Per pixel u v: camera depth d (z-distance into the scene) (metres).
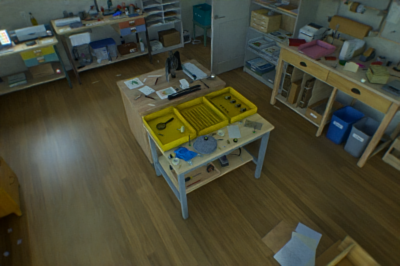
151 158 2.691
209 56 4.879
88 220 2.381
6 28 3.759
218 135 2.165
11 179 2.432
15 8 3.682
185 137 2.053
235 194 2.575
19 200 2.408
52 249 2.179
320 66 2.748
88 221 2.373
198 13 4.944
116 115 3.563
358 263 1.992
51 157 2.986
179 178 1.964
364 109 3.170
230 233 2.271
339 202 2.483
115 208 2.473
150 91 2.538
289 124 3.365
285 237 2.225
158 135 2.154
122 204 2.506
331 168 2.802
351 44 2.650
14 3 3.643
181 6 5.034
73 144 3.144
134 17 3.999
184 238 2.243
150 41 5.018
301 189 2.605
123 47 4.461
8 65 4.042
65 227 2.330
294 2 3.442
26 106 3.763
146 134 2.462
